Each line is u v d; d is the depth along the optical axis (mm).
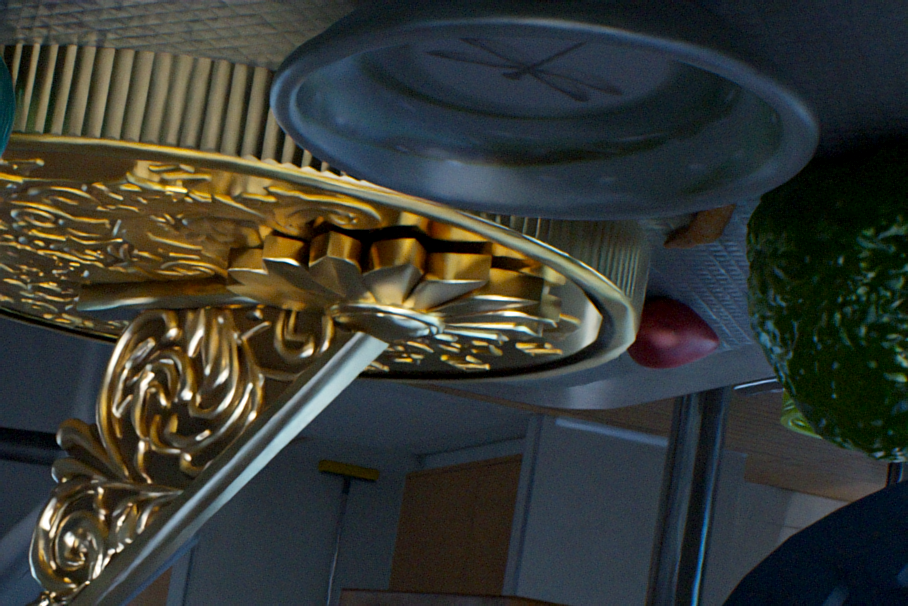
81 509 458
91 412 1313
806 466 4249
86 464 458
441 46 274
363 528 6074
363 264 367
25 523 1314
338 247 359
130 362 452
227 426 420
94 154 330
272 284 390
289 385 410
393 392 4211
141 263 428
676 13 230
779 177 269
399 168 310
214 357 428
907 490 74
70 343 1322
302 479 6036
